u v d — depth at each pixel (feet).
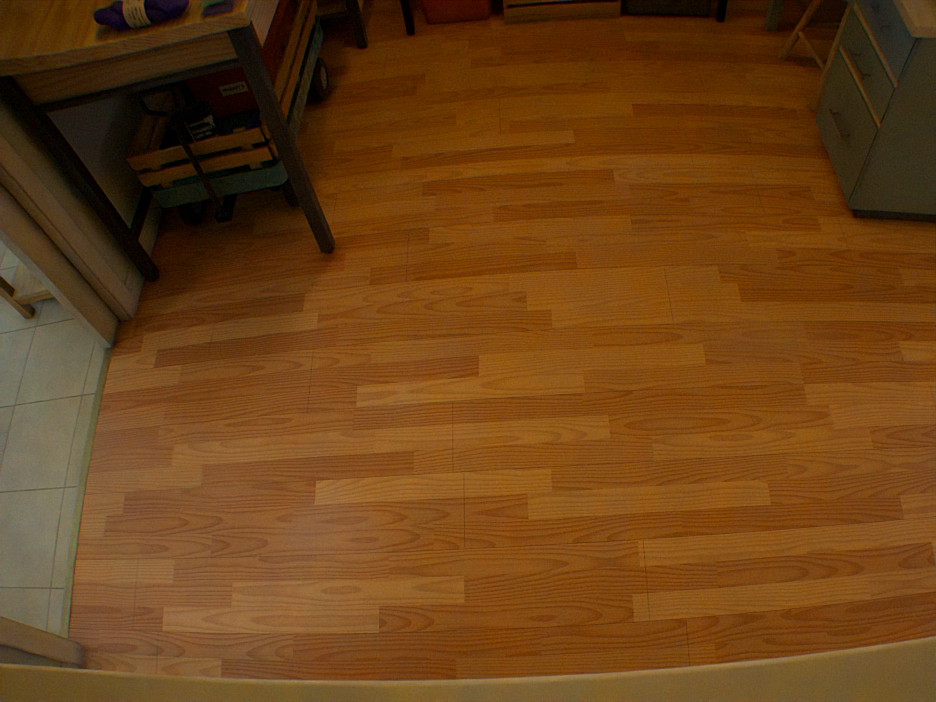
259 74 4.744
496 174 7.153
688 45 7.846
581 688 0.315
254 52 4.565
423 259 6.810
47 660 5.156
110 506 6.126
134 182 6.741
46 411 6.568
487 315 6.533
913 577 5.440
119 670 5.574
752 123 7.283
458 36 8.126
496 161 7.223
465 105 7.592
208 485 6.128
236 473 6.150
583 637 5.485
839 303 6.383
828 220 6.742
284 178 6.417
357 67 8.035
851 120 6.075
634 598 5.564
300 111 6.730
